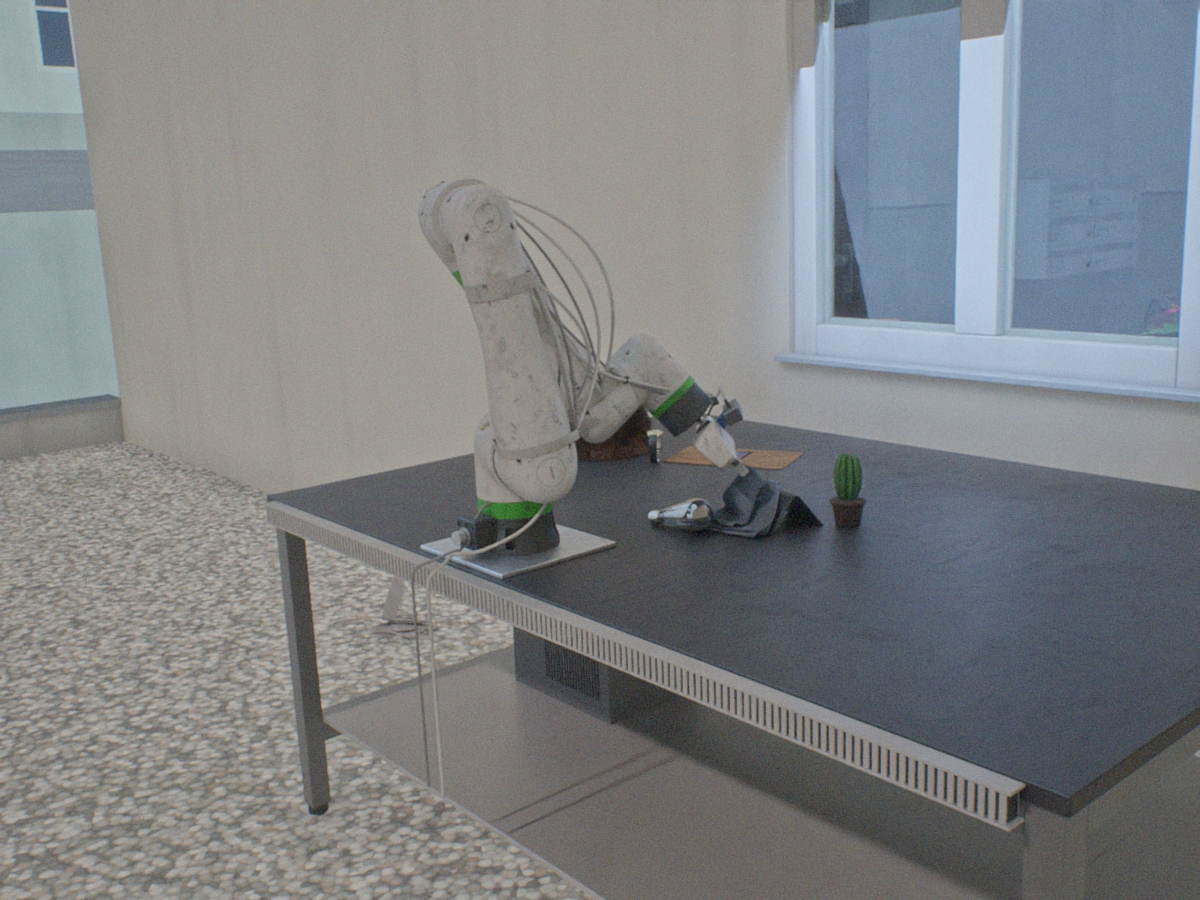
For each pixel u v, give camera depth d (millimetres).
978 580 1860
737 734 2549
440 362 4521
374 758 3023
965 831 2130
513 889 2421
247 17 5252
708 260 3358
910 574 1902
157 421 6986
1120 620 1667
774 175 3123
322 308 5175
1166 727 1339
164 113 6138
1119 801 1298
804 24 2995
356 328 4974
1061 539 2052
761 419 3305
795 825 2174
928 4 4377
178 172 6128
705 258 3365
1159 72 5177
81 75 6981
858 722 1392
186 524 5391
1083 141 5252
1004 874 1993
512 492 1997
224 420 6216
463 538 2043
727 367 3371
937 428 2870
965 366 2807
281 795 2852
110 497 5976
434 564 2073
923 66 4406
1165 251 5286
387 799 2811
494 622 3964
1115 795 1289
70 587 4539
